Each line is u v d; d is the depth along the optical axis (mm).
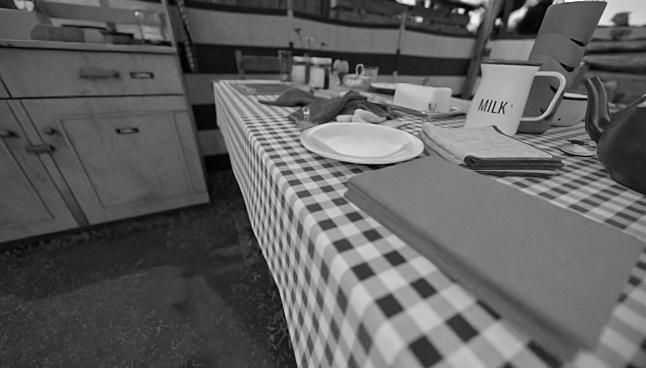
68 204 1092
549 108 379
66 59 895
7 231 1036
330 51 1857
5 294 908
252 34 1540
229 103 600
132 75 998
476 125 428
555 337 103
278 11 1559
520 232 151
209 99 1588
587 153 352
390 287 135
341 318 151
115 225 1267
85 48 895
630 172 244
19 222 1042
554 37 382
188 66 1459
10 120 898
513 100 389
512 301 116
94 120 1007
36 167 989
